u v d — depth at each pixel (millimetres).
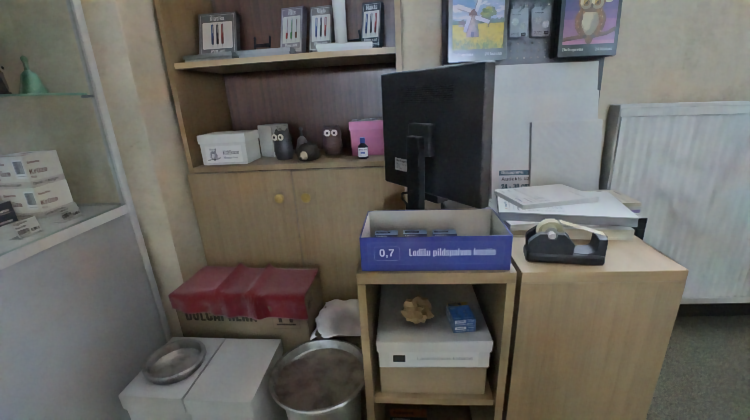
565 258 699
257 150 1313
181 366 990
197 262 1296
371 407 830
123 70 989
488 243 679
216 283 1158
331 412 862
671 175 1341
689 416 1136
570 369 749
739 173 1317
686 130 1285
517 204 865
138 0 1013
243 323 1114
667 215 1397
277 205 1218
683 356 1394
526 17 1198
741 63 1277
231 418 894
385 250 701
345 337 1098
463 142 787
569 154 1209
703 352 1406
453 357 796
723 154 1301
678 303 677
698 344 1452
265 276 1170
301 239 1253
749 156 1292
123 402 905
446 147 836
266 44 1248
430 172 904
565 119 1239
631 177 1359
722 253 1426
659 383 1276
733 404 1163
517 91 1270
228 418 895
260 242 1271
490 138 751
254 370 969
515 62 1283
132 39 991
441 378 818
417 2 1308
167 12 1088
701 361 1361
